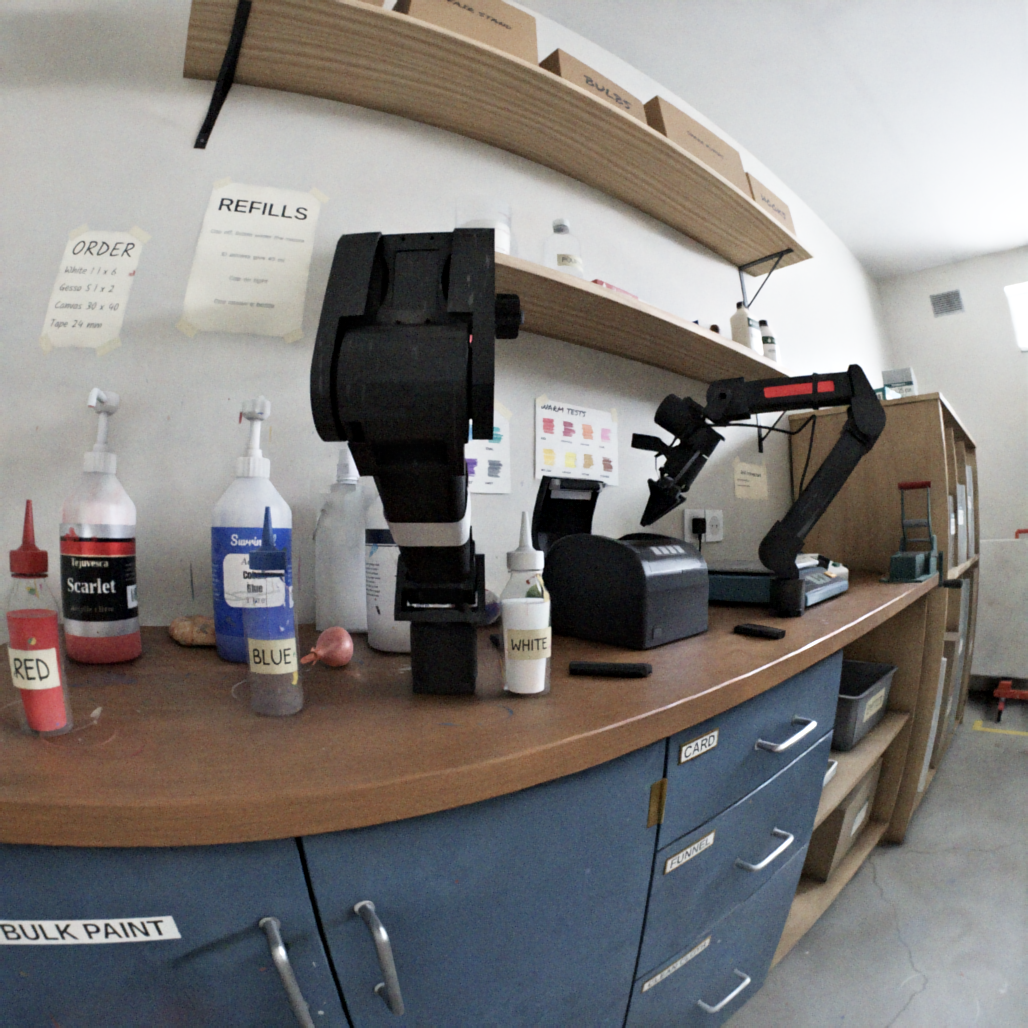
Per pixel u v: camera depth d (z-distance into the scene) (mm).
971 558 1573
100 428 426
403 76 739
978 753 1398
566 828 351
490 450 955
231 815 206
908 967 567
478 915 303
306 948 230
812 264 1955
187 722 298
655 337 1022
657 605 599
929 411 1143
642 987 406
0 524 478
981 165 1292
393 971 227
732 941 516
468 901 300
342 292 231
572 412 1068
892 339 2645
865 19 849
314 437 780
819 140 1549
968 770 1305
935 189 1593
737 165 1164
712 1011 454
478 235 245
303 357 771
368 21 580
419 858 284
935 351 2381
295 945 226
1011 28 595
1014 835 825
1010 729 1477
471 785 286
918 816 1152
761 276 1614
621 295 862
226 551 481
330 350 222
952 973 489
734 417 821
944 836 987
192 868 202
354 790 247
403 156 870
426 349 222
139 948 168
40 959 126
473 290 235
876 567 1297
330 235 792
